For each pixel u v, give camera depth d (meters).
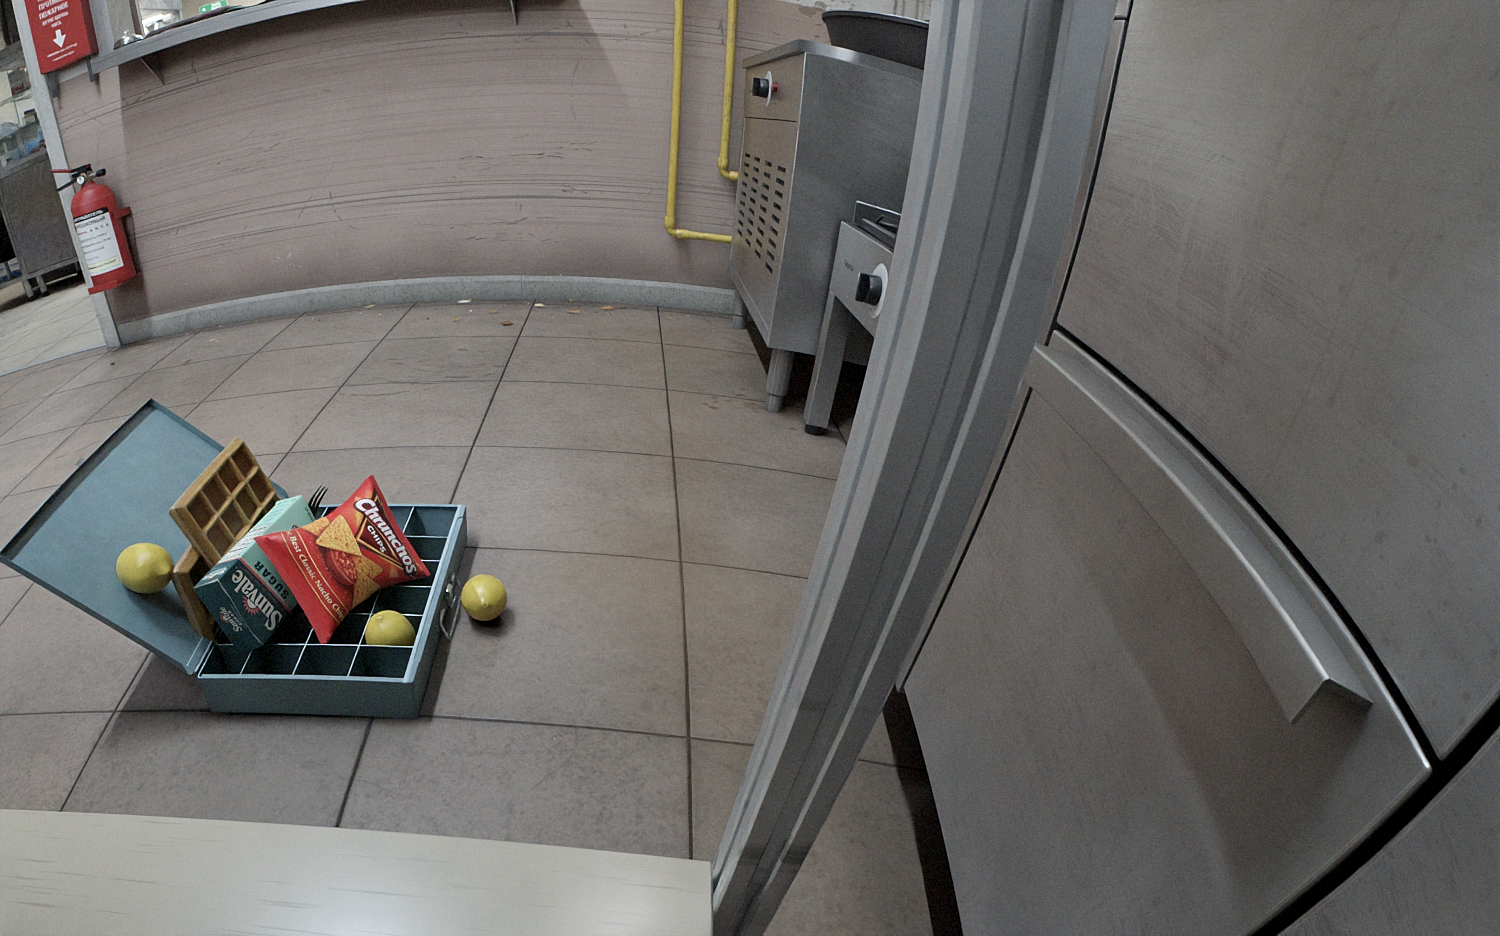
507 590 0.845
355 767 0.713
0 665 0.852
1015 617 0.380
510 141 1.147
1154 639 0.251
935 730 0.503
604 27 0.827
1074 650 0.320
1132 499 0.249
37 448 1.270
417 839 0.386
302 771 0.714
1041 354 0.259
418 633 0.731
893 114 0.556
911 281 0.120
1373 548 0.109
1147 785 0.265
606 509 0.938
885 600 0.196
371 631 0.719
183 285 1.514
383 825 0.676
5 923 0.373
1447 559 0.076
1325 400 0.106
